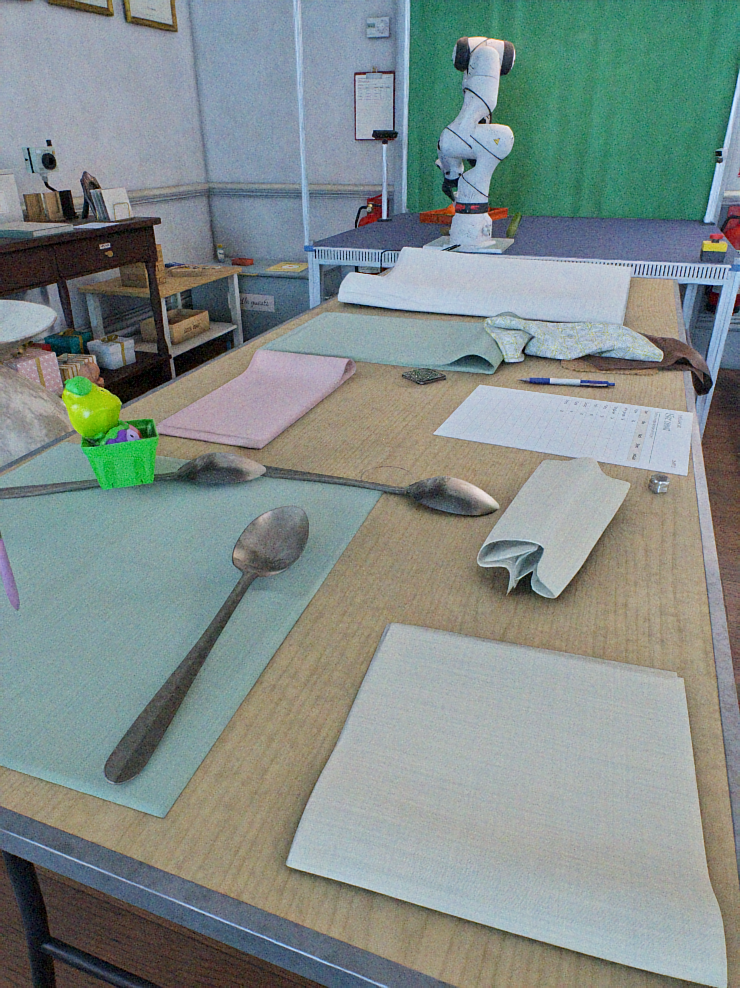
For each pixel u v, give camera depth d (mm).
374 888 341
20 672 487
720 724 439
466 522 670
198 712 451
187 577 590
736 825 375
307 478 749
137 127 3544
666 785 392
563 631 523
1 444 1359
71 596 567
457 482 698
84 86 3178
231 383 1034
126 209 2760
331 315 1422
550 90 3226
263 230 4185
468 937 324
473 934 325
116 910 1095
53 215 2720
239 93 3877
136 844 368
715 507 2253
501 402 965
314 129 3817
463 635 511
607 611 544
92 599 563
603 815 376
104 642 515
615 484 682
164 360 3070
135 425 790
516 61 3224
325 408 953
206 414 921
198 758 418
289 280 3792
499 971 311
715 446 2689
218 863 358
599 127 3226
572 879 335
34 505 708
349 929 328
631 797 386
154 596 566
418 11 3269
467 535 649
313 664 492
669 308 1476
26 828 377
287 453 819
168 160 3813
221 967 1019
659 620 533
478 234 2424
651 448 820
